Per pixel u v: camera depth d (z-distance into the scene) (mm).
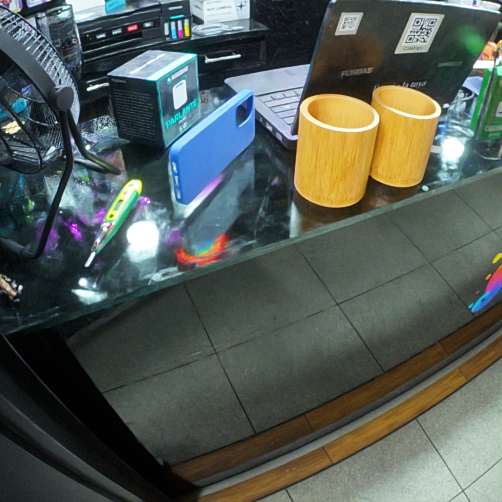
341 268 546
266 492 1110
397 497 1075
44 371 426
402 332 848
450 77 547
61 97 324
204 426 735
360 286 606
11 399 319
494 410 1253
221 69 1347
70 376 454
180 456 813
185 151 419
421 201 523
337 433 1238
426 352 1081
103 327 421
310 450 1203
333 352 739
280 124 556
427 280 715
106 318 413
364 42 412
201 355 544
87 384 481
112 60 1137
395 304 718
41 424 372
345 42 401
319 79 442
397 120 434
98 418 553
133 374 508
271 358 642
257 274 473
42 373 427
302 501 1087
